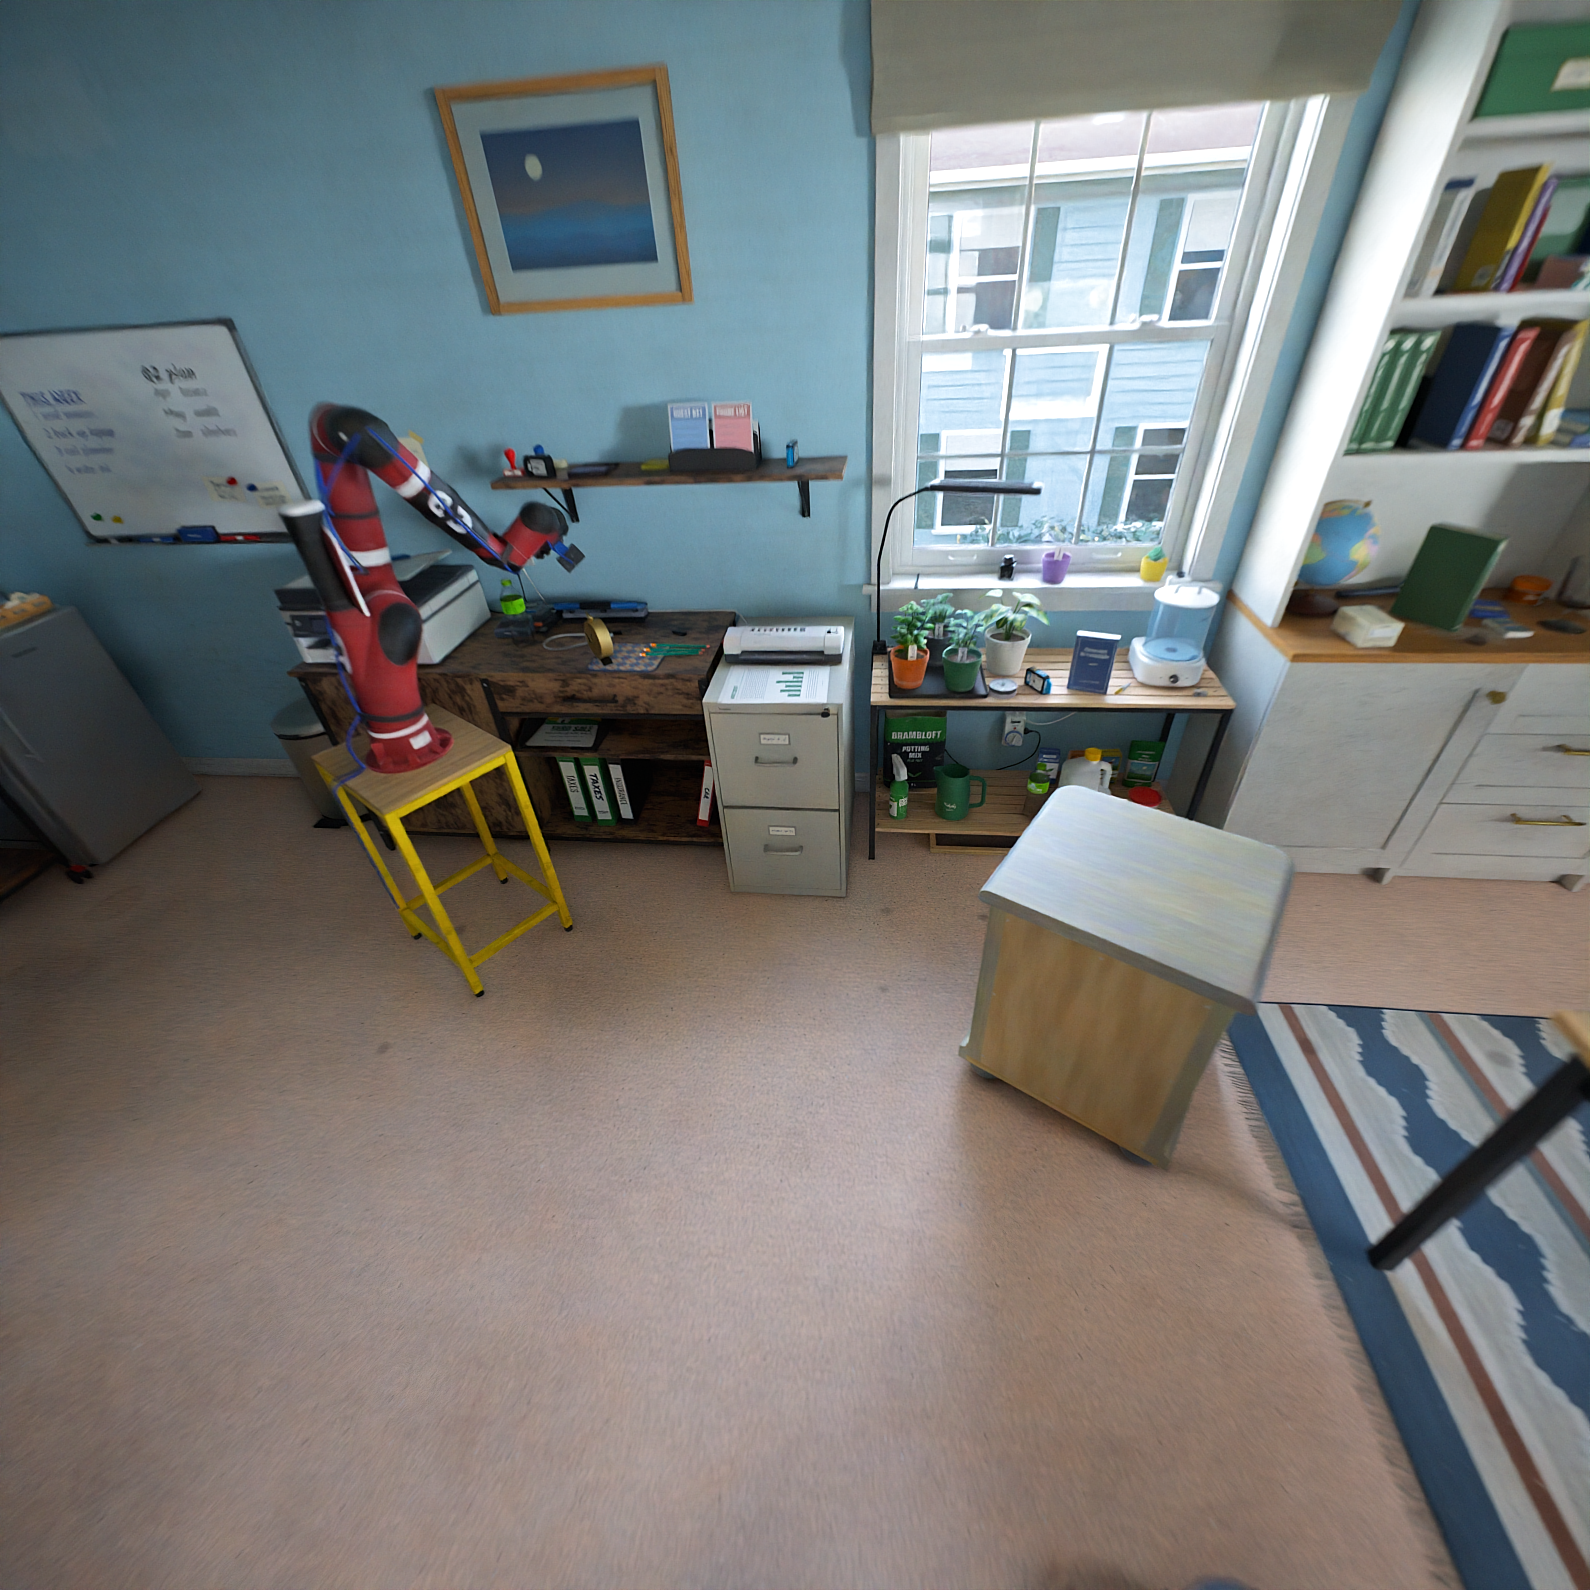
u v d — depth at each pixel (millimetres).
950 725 2538
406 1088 1820
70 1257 1535
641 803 2522
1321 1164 1550
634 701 2090
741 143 1662
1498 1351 1276
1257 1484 1159
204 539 2366
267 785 3001
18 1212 1618
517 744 2294
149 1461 1255
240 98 1718
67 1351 1395
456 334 1970
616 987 2045
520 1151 1671
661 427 2053
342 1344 1381
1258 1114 1650
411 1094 1805
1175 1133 1508
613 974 2084
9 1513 1210
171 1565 1150
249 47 1660
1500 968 1939
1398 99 1461
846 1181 1578
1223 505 1993
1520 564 1988
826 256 1772
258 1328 1410
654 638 2200
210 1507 1203
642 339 1926
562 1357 1346
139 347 2072
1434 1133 1590
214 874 2548
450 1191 1605
